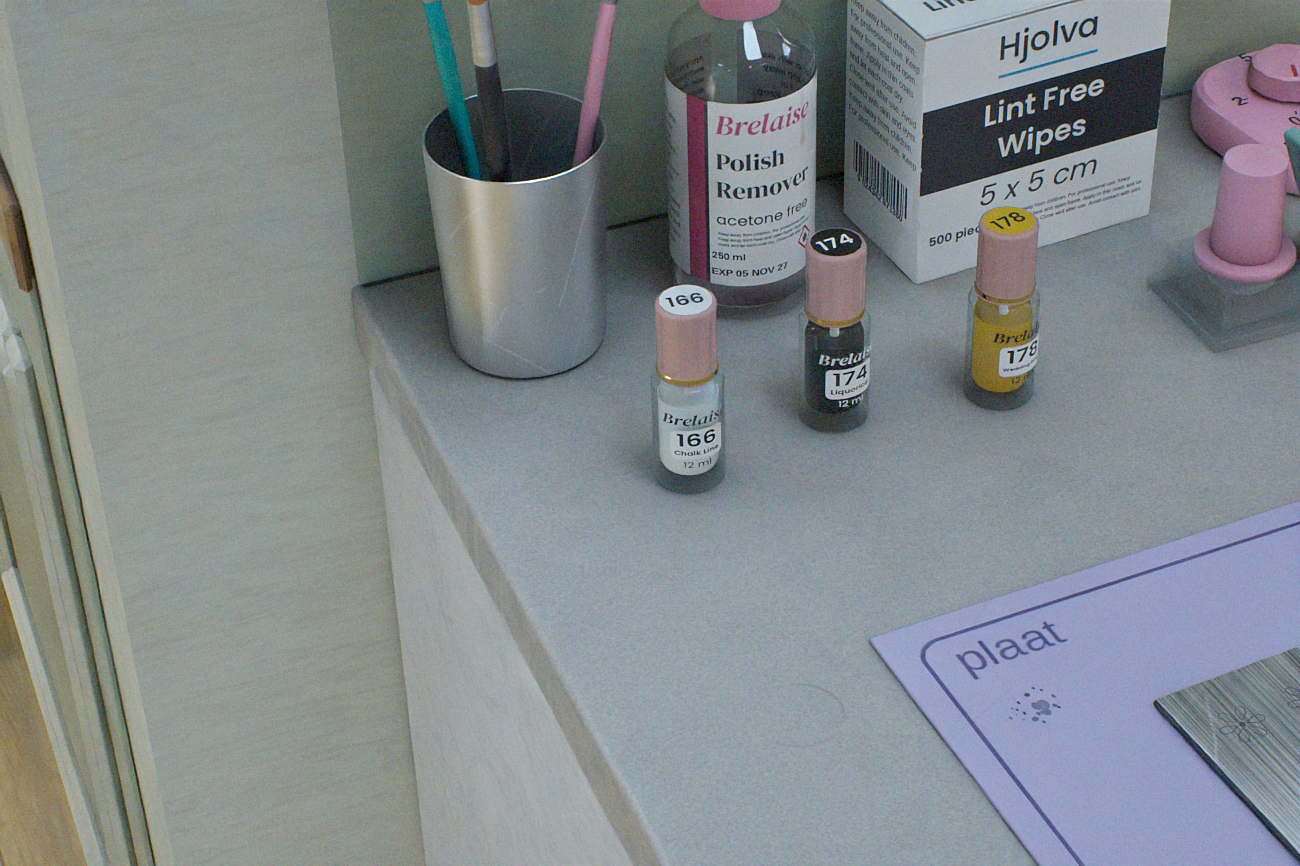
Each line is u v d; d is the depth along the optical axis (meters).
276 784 1.182
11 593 1.983
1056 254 1.045
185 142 0.981
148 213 0.992
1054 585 0.880
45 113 0.953
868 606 0.877
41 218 1.000
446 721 1.096
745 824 0.798
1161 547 0.895
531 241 0.945
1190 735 0.817
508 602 0.903
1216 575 0.882
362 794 1.205
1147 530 0.905
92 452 1.046
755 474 0.936
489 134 0.916
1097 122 1.025
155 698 1.127
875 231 1.050
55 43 0.939
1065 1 0.984
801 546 0.904
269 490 1.087
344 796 1.202
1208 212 1.067
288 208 1.014
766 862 0.786
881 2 0.990
